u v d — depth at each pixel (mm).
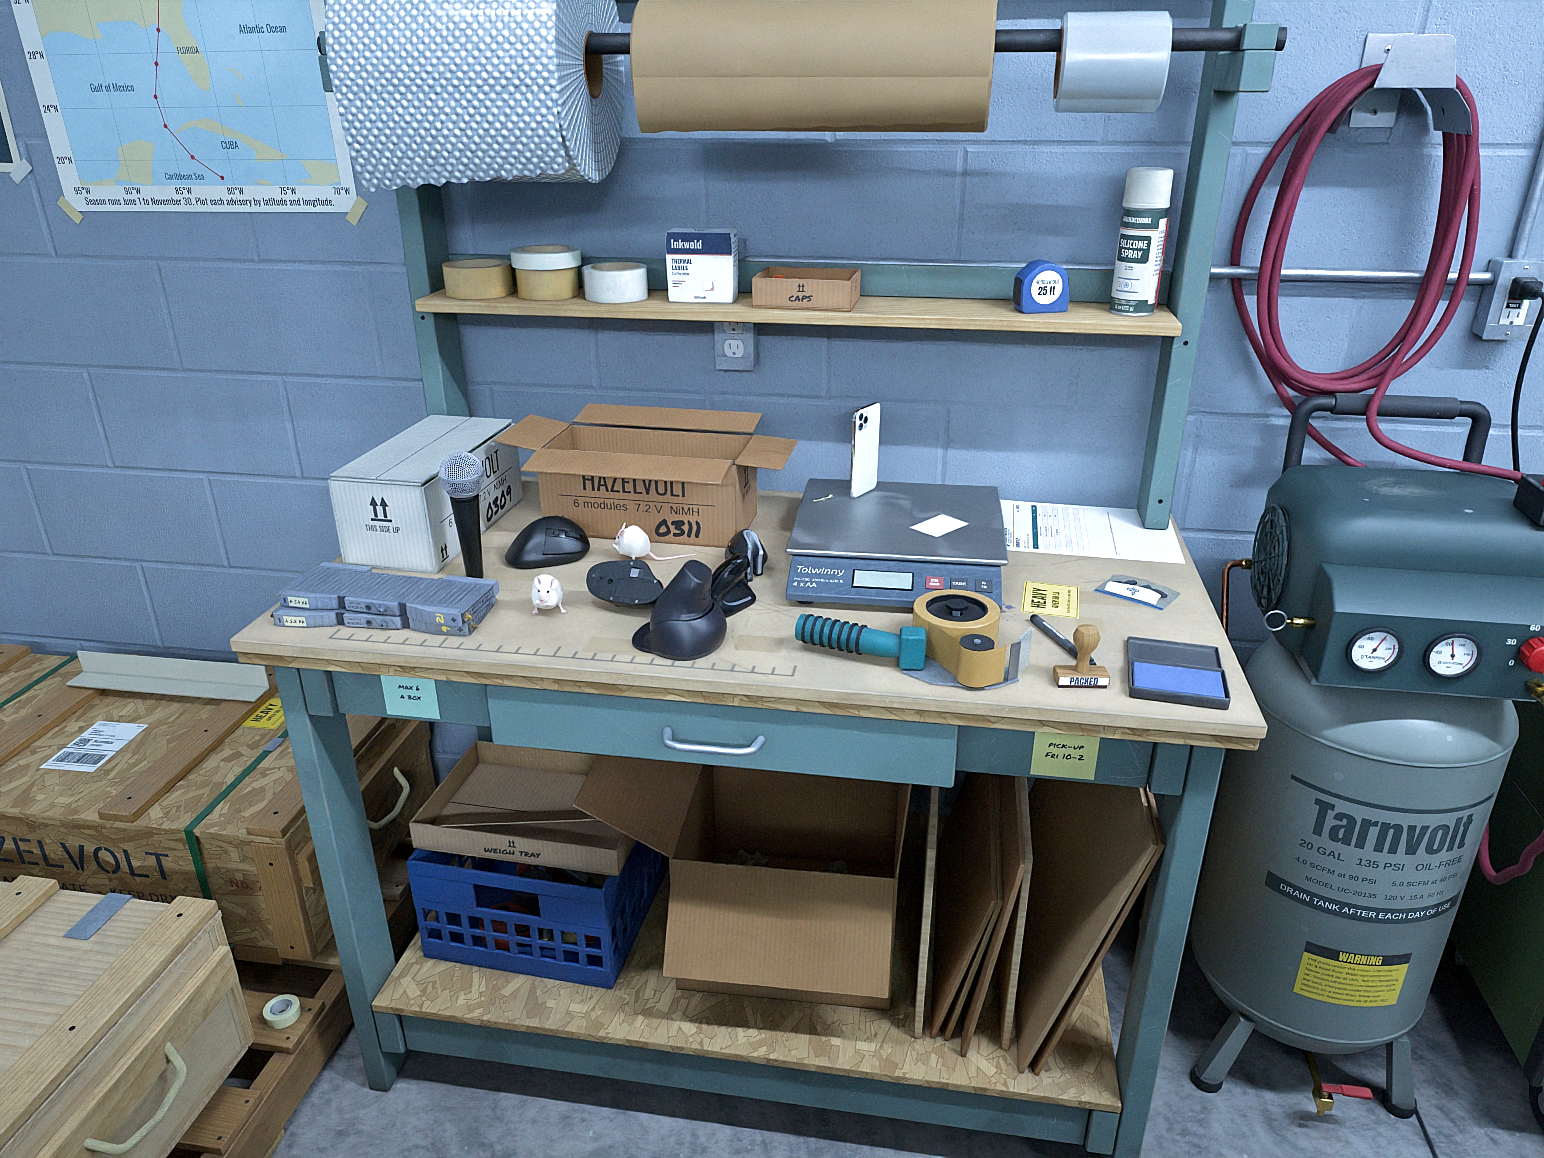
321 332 1954
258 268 1922
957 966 1595
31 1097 1270
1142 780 1315
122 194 1904
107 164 1885
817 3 1352
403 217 1715
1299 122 1545
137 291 1980
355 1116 1748
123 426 2106
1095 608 1478
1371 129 1552
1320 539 1432
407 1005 1699
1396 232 1602
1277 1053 1855
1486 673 1370
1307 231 1621
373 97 1390
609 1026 1660
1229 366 1720
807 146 1688
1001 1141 1704
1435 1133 1715
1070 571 1588
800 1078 1628
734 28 1356
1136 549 1659
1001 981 1690
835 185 1704
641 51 1376
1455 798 1459
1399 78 1403
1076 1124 1574
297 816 1761
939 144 1656
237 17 1744
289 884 1766
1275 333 1596
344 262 1892
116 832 1804
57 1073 1303
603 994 1718
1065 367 1764
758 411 1880
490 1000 1708
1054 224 1675
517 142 1393
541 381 1924
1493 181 1554
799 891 1587
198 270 1943
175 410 2072
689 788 1769
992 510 1651
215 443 2088
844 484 1757
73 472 2171
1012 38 1358
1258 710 1242
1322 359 1693
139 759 1928
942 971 1685
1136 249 1539
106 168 1888
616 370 1892
